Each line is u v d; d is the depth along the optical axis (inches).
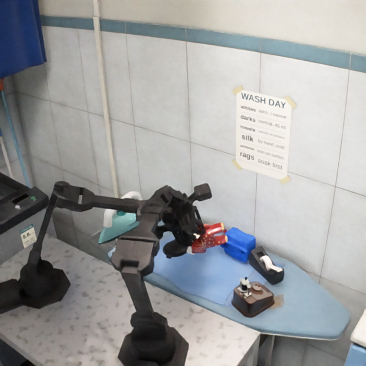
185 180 74.88
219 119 65.09
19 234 77.52
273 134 60.39
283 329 55.64
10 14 69.77
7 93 95.47
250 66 58.08
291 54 53.69
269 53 55.51
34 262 57.87
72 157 92.98
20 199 78.68
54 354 52.09
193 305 59.08
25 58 75.65
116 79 74.76
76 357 51.76
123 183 85.73
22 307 59.04
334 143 55.27
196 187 54.85
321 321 56.15
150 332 49.69
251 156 64.30
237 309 58.83
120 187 86.87
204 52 61.57
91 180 92.12
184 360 50.83
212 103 64.61
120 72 73.45
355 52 48.80
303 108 55.94
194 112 67.42
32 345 53.24
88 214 98.63
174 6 61.53
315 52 51.61
